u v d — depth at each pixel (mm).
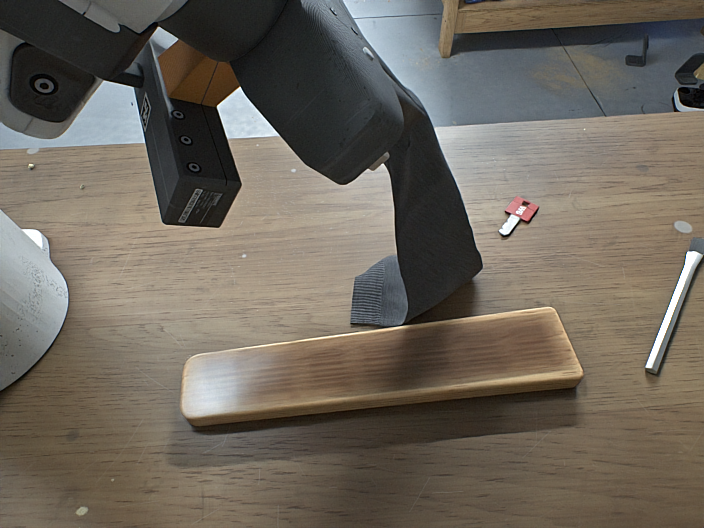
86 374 361
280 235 439
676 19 2147
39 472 320
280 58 180
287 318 387
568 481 312
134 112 1991
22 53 157
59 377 360
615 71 2120
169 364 364
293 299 398
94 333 381
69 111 179
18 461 325
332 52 174
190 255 427
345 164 190
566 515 301
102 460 324
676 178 476
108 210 460
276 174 488
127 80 226
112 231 445
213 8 170
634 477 314
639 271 410
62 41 152
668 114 536
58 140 1889
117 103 2029
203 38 182
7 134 1913
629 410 340
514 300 394
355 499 307
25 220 454
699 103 1892
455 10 2037
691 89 1950
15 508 308
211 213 208
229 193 202
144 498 310
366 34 2340
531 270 412
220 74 212
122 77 224
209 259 424
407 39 2308
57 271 411
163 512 305
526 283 404
